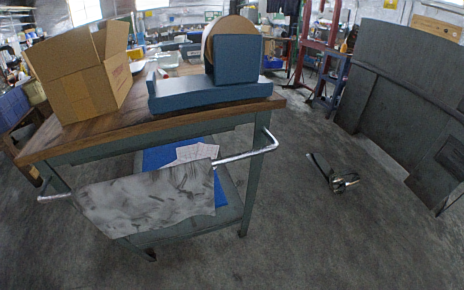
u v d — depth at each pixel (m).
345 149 1.481
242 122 0.373
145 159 0.985
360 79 1.371
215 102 0.302
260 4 3.247
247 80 0.308
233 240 0.862
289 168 1.294
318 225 0.911
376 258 0.684
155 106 0.265
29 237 0.635
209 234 0.887
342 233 0.850
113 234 0.311
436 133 0.780
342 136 1.654
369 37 1.095
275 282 0.675
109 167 1.254
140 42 1.509
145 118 0.277
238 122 0.369
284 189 1.138
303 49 2.287
